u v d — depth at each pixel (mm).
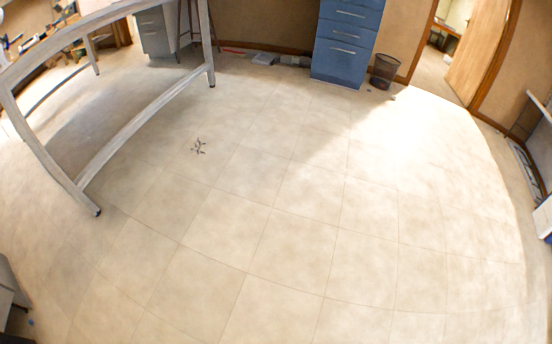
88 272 606
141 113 958
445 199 942
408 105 1583
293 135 1207
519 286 488
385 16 1460
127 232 759
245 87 1559
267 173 1016
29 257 534
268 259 745
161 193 905
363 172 1048
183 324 558
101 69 1996
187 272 687
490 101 1463
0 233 514
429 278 669
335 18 1209
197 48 2219
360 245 787
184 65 1865
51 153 1028
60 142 1106
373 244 789
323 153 1123
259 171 1022
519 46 816
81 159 1009
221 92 1500
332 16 1206
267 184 973
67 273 571
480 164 1159
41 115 1383
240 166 1037
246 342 541
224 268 711
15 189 769
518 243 684
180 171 997
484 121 1650
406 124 1380
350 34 1259
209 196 914
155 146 1104
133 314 545
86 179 695
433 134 1335
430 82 2090
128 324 515
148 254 712
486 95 1445
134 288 613
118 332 482
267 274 707
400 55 1674
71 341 370
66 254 627
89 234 719
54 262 580
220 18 1983
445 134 1357
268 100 1443
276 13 1795
